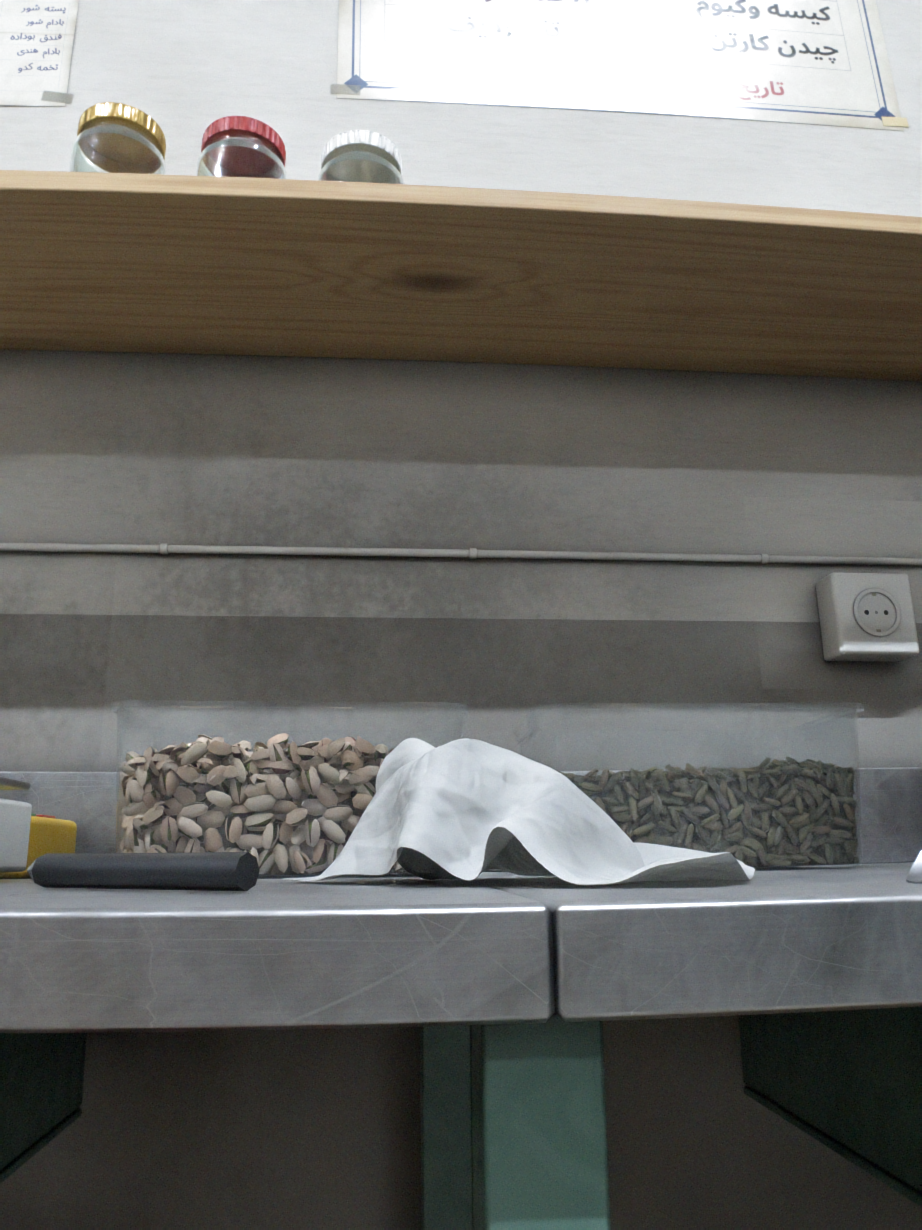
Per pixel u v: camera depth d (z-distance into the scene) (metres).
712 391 0.968
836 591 0.879
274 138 0.808
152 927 0.261
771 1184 0.772
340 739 0.643
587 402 0.951
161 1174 0.733
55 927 0.258
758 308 0.856
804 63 1.101
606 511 0.921
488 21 1.072
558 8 1.087
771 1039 0.678
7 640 0.834
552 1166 0.276
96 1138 0.736
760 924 0.276
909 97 1.104
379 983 0.262
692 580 0.910
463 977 0.265
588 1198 0.275
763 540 0.928
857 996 0.273
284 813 0.634
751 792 0.665
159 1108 0.746
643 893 0.322
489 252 0.773
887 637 0.871
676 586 0.907
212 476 0.893
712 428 0.956
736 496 0.938
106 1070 0.750
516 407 0.942
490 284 0.817
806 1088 0.619
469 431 0.930
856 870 0.587
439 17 1.068
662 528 0.921
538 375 0.954
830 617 0.885
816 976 0.273
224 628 0.856
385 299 0.837
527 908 0.273
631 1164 0.767
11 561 0.854
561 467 0.929
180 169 0.982
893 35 1.129
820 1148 0.783
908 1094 0.496
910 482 0.961
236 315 0.858
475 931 0.268
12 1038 0.554
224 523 0.882
